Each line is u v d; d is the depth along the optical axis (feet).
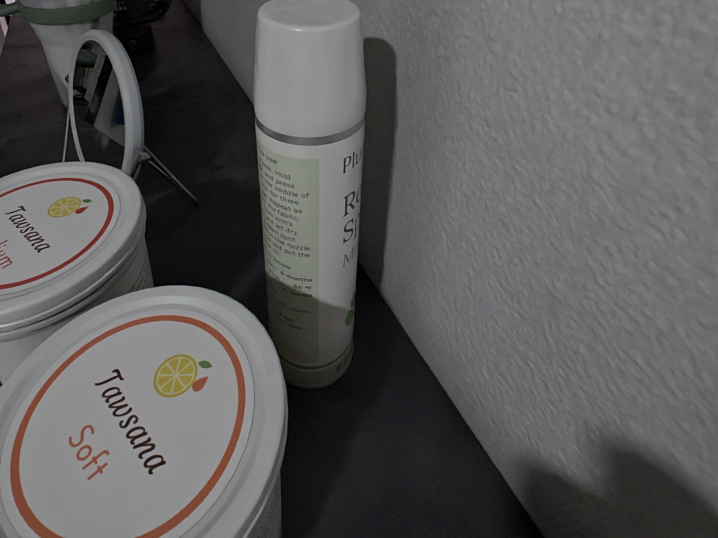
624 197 0.546
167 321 0.660
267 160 0.763
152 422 0.550
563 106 0.595
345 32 0.663
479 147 0.754
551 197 0.643
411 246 1.021
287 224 0.800
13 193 0.883
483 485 0.867
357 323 1.141
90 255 0.760
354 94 0.715
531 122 0.647
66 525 0.465
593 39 0.541
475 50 0.717
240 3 1.899
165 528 0.466
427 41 0.821
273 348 0.623
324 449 0.913
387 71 0.963
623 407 0.607
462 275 0.870
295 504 0.838
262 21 0.674
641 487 0.604
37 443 0.529
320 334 0.929
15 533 0.456
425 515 0.828
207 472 0.509
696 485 0.532
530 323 0.732
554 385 0.712
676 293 0.514
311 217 0.783
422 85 0.861
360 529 0.809
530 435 0.787
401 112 0.946
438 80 0.815
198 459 0.519
